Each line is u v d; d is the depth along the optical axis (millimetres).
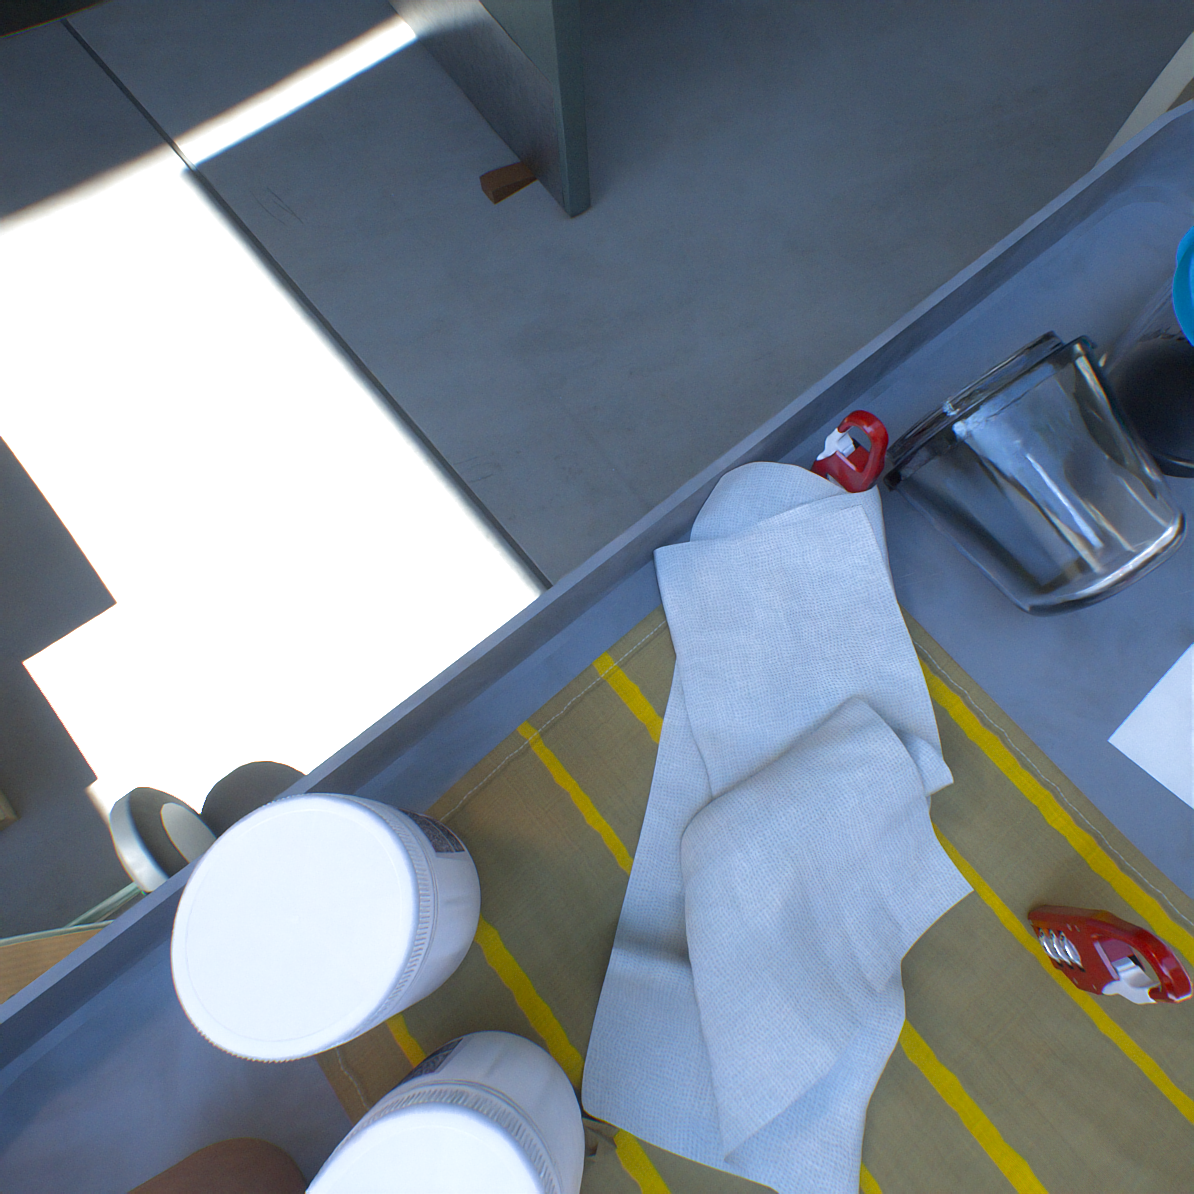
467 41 1448
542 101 1332
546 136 1392
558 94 1276
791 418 425
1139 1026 374
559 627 428
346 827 285
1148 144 486
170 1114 366
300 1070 370
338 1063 370
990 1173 357
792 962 354
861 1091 355
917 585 440
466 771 410
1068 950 356
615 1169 355
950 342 489
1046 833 398
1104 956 336
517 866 395
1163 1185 358
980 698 420
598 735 415
